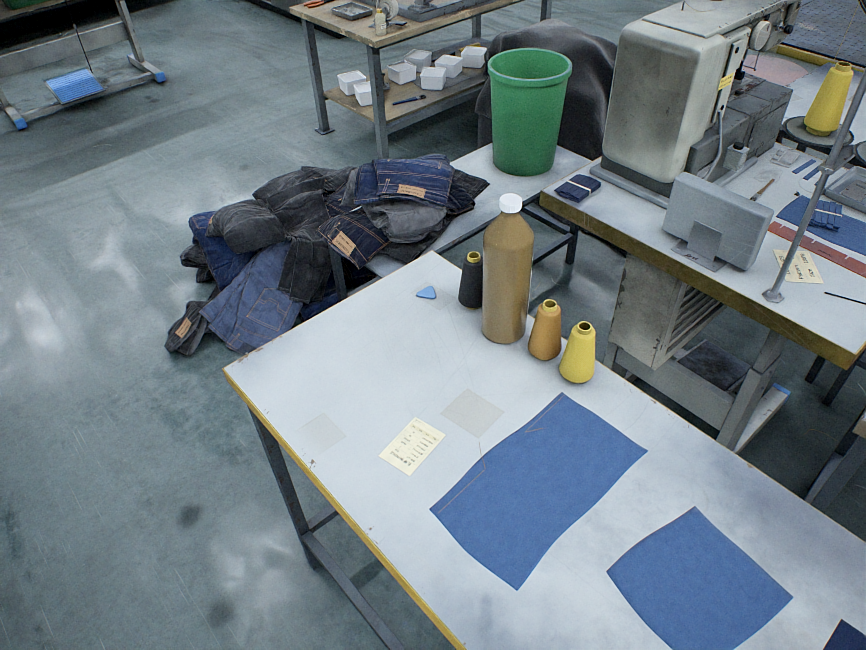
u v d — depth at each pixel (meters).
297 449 0.951
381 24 2.556
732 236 1.159
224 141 3.289
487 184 2.044
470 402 1.003
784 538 0.814
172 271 2.500
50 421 1.966
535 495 0.875
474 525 0.846
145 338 2.225
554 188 1.430
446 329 1.126
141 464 1.836
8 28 4.923
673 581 0.780
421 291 1.196
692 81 1.144
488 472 0.906
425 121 3.355
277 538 1.651
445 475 0.908
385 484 0.901
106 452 1.872
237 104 3.617
